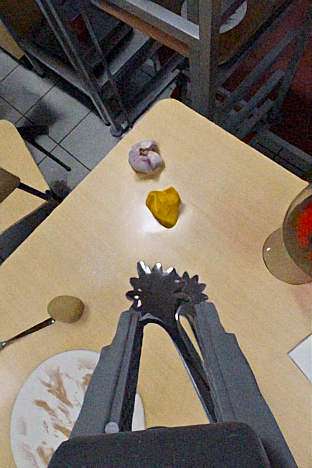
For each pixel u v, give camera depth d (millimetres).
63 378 389
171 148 472
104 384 95
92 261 437
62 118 1441
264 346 373
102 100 989
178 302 133
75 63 1018
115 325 407
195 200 441
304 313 377
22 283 444
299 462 334
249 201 428
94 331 408
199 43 428
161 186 456
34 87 1523
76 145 1384
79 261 441
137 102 1112
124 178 469
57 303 381
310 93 1282
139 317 138
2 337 425
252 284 396
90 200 467
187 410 365
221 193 438
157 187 456
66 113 1446
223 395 86
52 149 1398
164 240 431
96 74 1205
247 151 451
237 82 1352
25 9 1335
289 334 372
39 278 442
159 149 474
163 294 135
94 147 1367
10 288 445
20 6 1311
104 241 444
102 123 1398
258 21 601
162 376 380
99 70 1208
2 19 1212
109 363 107
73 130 1411
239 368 96
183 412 365
